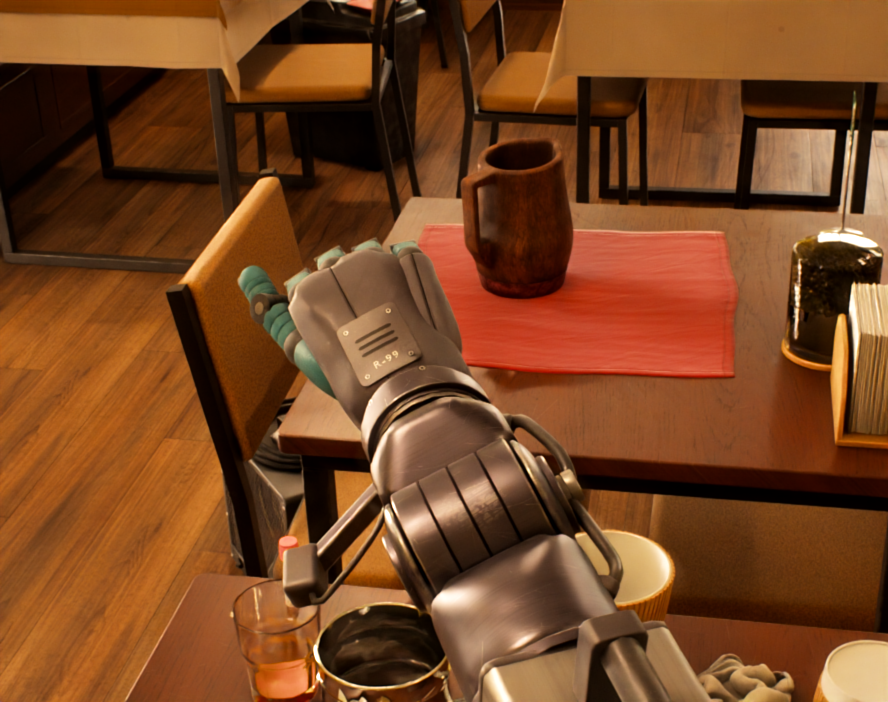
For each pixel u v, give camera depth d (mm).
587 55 3289
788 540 1878
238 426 1792
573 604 572
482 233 1841
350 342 740
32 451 3034
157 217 4146
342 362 739
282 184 4315
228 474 1800
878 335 1479
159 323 3544
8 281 3795
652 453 1530
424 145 4595
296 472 2366
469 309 1847
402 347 728
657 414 1601
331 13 4232
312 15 4272
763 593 1783
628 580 1226
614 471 1531
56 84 4448
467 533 621
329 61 3843
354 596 1332
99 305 3646
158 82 5288
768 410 1600
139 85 5203
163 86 5243
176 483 2905
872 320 1506
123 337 3484
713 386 1651
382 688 1081
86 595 2590
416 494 638
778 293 1857
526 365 1709
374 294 751
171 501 2848
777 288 1870
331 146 4477
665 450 1534
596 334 1773
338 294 757
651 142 4545
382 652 1193
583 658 515
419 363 723
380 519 697
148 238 4013
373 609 1171
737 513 1936
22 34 3535
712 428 1570
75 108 4594
